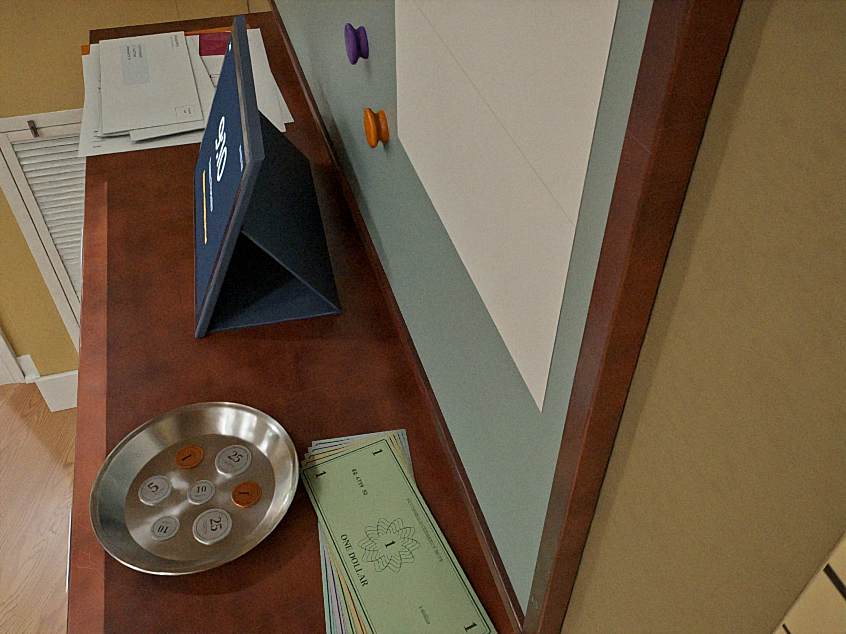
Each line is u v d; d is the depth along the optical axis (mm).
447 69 330
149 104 861
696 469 212
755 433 183
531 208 268
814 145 146
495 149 291
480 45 285
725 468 198
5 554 1814
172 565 449
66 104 1588
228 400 557
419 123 393
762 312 171
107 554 468
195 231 690
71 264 1852
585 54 208
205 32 1019
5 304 1866
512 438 347
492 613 441
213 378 572
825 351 155
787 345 165
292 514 488
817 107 144
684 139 177
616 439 259
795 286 159
